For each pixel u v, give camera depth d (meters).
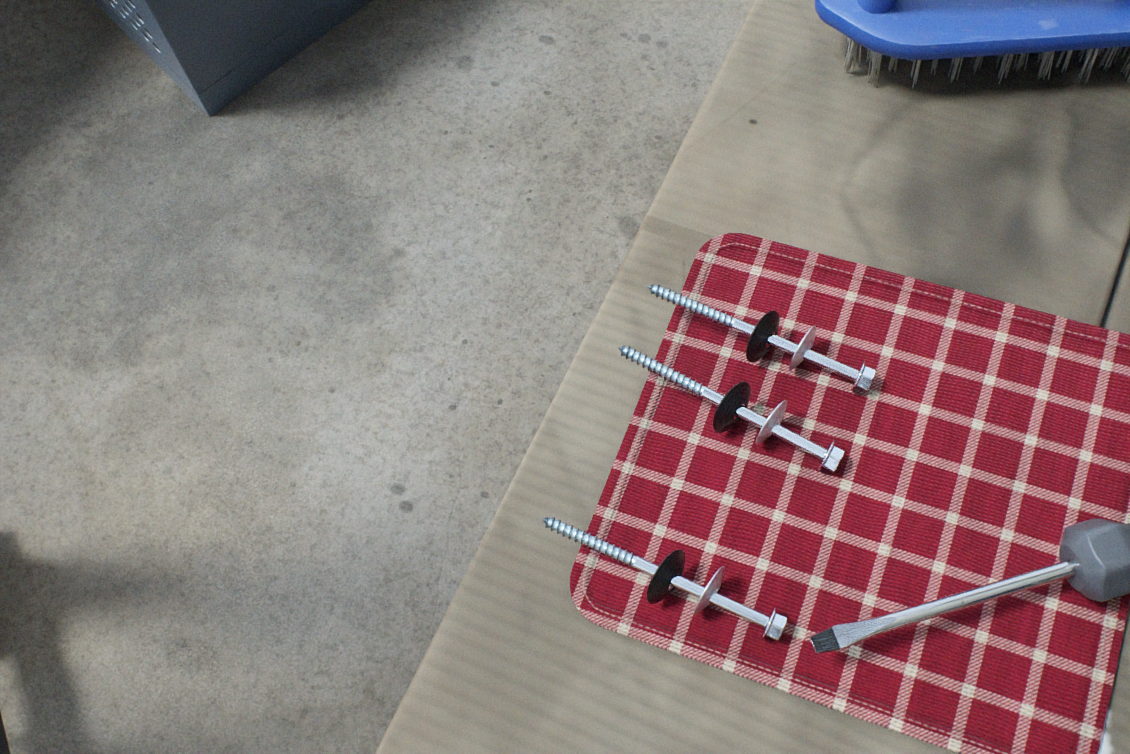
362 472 1.467
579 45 1.723
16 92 1.790
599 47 1.717
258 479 1.477
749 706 0.460
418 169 1.656
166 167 1.701
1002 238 0.536
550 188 1.621
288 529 1.444
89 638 1.410
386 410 1.501
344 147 1.685
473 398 1.496
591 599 0.480
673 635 0.471
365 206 1.638
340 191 1.653
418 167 1.657
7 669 1.403
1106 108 0.560
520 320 1.537
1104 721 0.442
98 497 1.488
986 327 0.515
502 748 0.462
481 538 1.416
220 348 1.563
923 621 0.464
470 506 1.434
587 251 1.572
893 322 0.520
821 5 0.558
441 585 1.396
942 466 0.490
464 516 1.430
